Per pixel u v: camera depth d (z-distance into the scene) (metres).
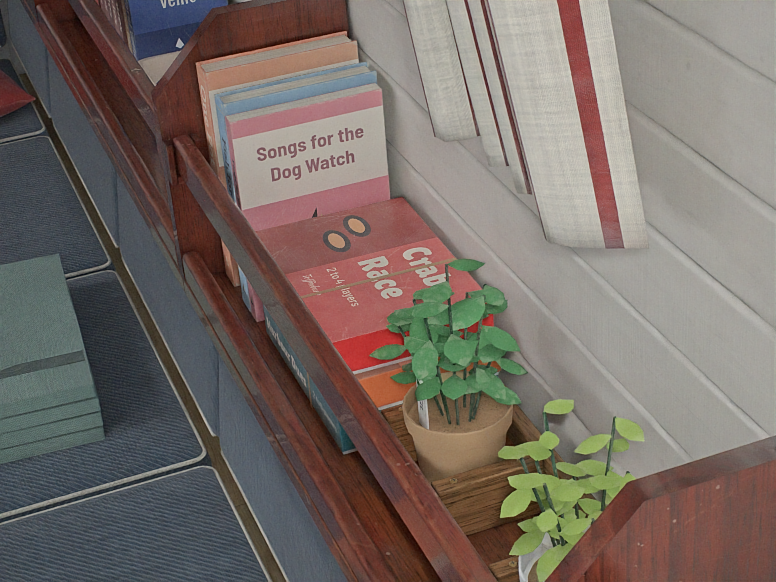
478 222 1.319
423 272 1.339
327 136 1.436
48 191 2.948
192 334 2.223
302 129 1.423
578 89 0.851
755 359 0.931
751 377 0.941
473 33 0.946
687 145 0.954
